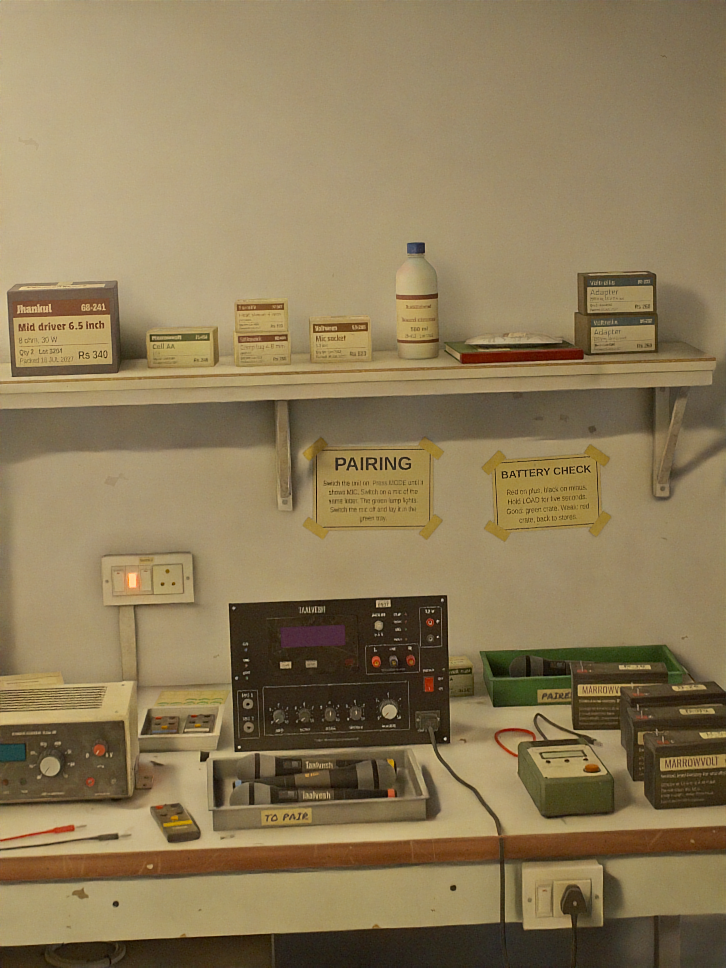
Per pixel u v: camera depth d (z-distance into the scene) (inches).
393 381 126.50
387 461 137.48
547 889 107.22
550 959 144.52
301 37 132.26
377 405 136.81
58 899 107.67
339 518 138.00
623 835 108.23
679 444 138.39
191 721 127.92
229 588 138.50
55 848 107.88
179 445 136.58
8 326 134.56
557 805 110.15
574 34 133.15
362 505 137.92
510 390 126.99
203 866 107.29
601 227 135.49
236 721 123.49
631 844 108.35
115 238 133.91
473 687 134.66
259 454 136.97
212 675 139.52
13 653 138.50
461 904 108.93
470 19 132.63
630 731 116.58
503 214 134.99
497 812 111.66
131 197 133.50
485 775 118.11
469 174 134.40
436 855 107.87
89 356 126.80
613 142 134.53
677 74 133.97
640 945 144.70
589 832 108.13
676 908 109.62
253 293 135.04
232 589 138.52
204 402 136.15
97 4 131.21
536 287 135.97
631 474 138.58
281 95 132.85
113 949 115.03
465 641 140.05
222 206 133.92
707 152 134.98
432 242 135.07
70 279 134.23
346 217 134.47
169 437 136.44
